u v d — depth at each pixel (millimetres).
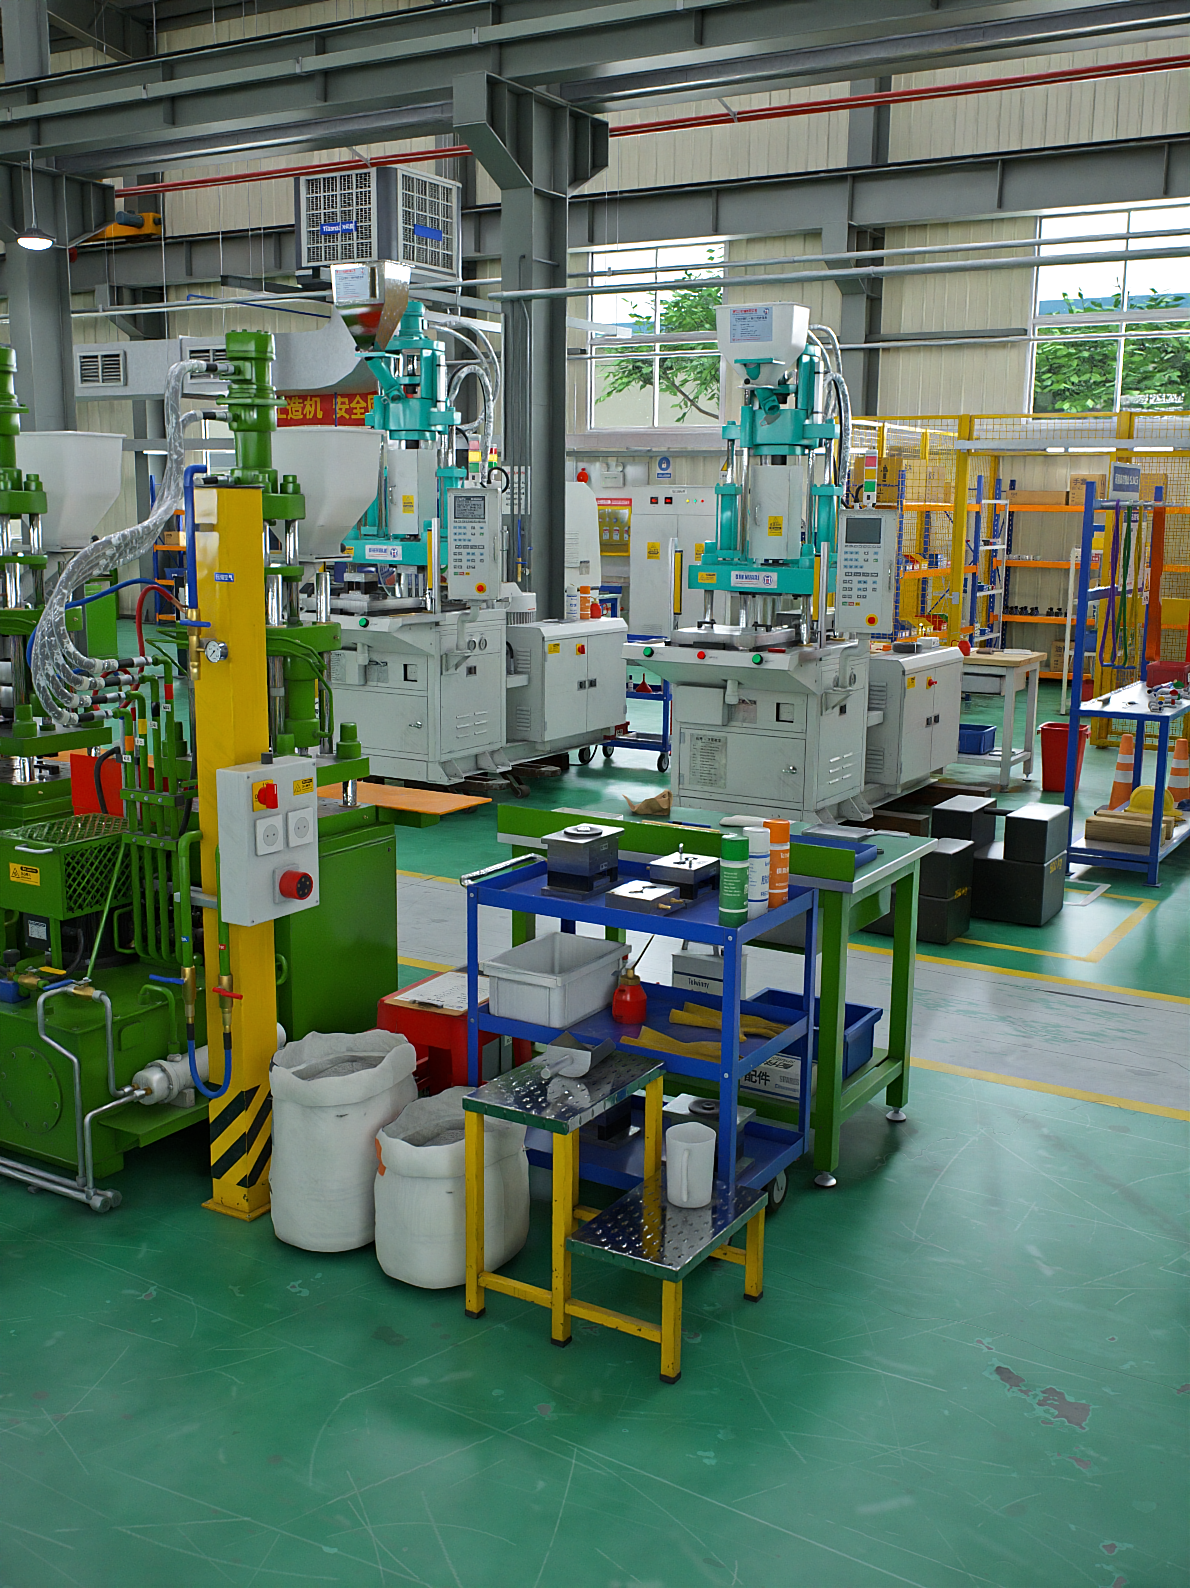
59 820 4521
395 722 8672
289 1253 3653
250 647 3628
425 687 8527
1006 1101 4645
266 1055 3826
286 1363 3189
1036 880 6544
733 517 8033
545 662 9211
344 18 19000
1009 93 15194
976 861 6664
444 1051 4374
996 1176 4123
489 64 10407
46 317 13572
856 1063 4296
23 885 4292
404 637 8208
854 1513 2738
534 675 9254
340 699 8849
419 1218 3422
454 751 8701
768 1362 3216
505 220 10759
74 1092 3877
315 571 4871
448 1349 3249
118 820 4542
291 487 4626
